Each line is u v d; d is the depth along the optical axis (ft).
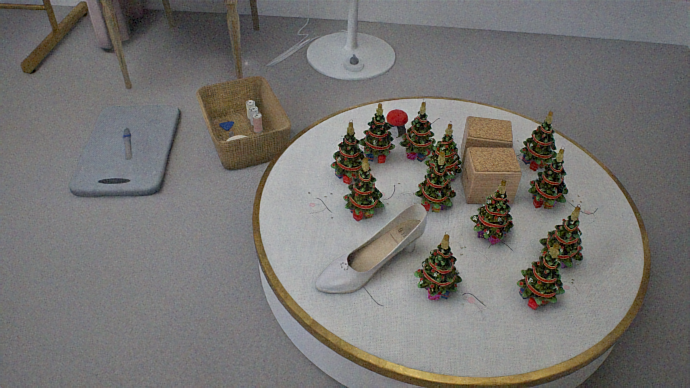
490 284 3.815
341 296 3.721
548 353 3.441
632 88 6.639
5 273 4.477
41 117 5.982
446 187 4.157
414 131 4.568
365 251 3.905
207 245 4.746
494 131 4.496
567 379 3.540
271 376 3.902
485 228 3.988
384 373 3.398
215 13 7.758
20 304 4.268
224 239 4.798
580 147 4.906
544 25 7.459
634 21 7.295
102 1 5.649
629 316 3.650
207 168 5.443
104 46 6.903
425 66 6.866
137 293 4.375
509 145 4.428
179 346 4.052
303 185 4.479
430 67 6.852
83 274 4.493
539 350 3.455
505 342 3.493
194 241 4.774
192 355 4.003
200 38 7.251
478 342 3.490
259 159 5.441
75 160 5.489
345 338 3.501
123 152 5.447
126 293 4.372
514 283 3.825
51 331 4.107
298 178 4.537
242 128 5.862
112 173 5.227
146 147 5.508
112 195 5.121
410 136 4.619
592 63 7.027
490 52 7.150
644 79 6.793
